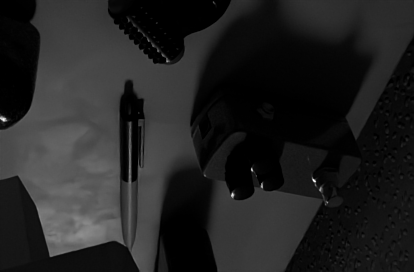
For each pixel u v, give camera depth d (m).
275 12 0.390
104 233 0.498
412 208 0.475
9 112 0.323
